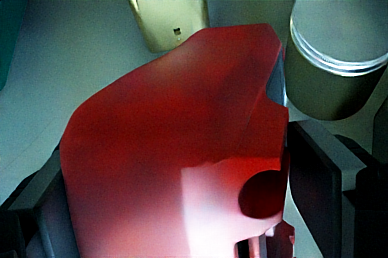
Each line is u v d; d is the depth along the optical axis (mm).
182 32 358
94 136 86
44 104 373
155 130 83
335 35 263
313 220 95
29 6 416
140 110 88
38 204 78
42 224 78
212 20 385
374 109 339
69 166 88
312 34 265
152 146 82
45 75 384
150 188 84
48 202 81
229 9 388
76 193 89
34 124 367
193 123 83
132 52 382
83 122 89
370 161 89
